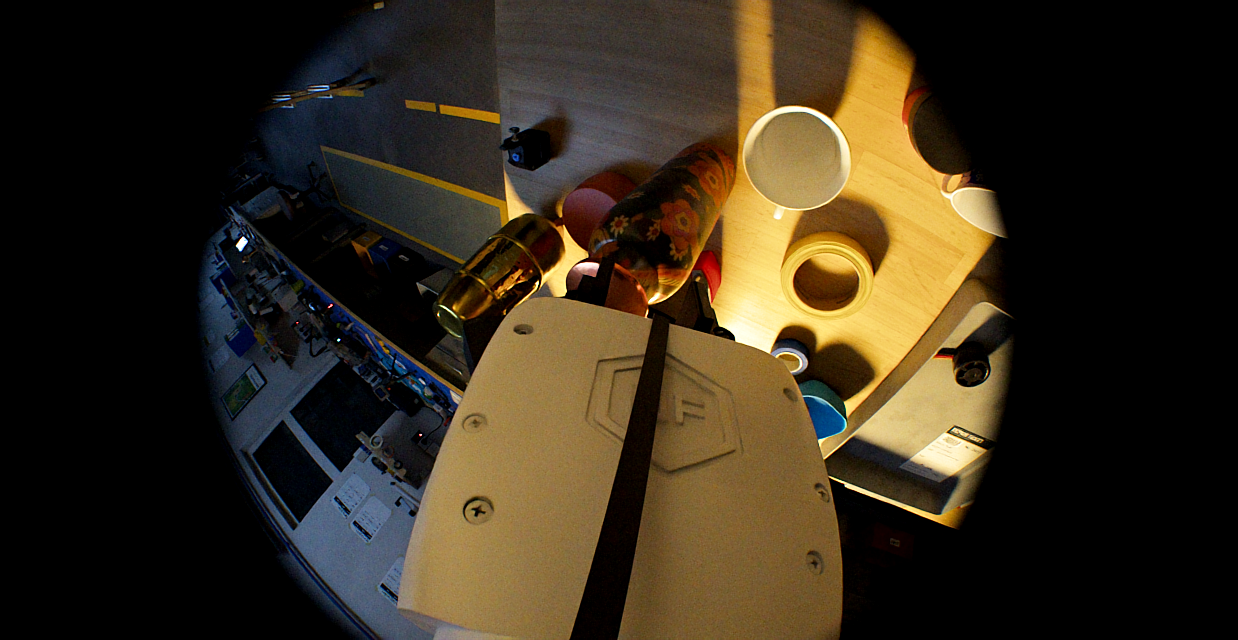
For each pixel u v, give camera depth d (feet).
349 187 8.354
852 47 0.690
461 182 6.076
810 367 1.513
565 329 0.340
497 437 0.227
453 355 6.531
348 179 8.104
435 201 6.817
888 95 0.720
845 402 1.528
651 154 1.247
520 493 0.196
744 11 0.771
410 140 5.952
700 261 1.354
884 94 0.725
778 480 0.238
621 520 0.164
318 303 7.534
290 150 9.036
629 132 1.226
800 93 0.861
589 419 0.255
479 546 0.166
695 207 0.826
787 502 0.223
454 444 0.219
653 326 0.366
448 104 4.970
